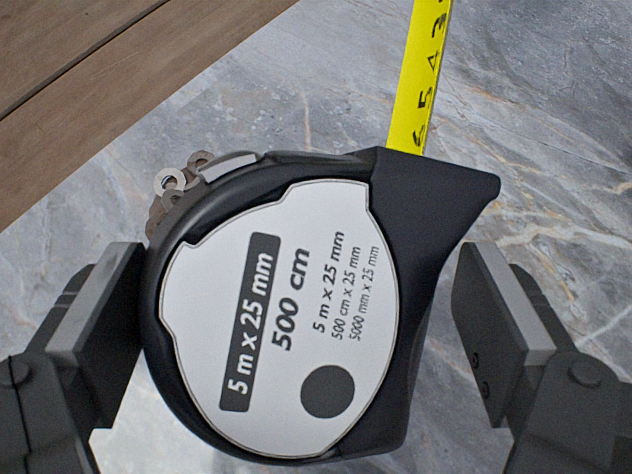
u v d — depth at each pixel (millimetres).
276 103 262
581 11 294
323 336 100
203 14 294
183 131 254
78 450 58
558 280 220
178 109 260
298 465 102
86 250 227
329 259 99
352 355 102
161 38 286
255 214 94
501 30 285
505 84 268
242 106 261
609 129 256
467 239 229
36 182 245
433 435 193
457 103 262
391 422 107
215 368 95
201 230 92
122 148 250
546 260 224
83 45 285
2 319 213
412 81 129
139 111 263
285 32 284
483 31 285
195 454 190
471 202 107
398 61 274
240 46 279
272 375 98
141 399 199
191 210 92
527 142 251
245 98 263
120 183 242
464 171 106
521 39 283
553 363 76
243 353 96
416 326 107
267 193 94
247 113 259
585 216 234
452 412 197
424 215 103
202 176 100
